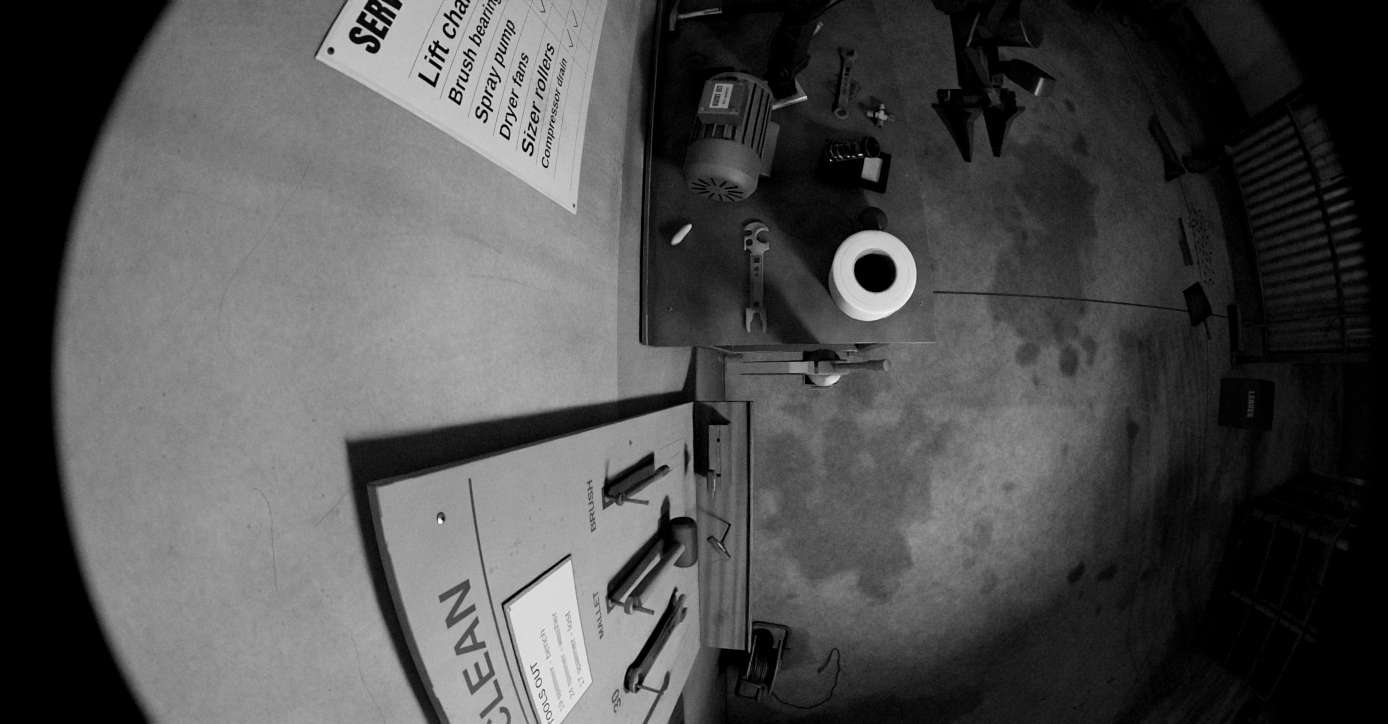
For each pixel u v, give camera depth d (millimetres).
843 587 1646
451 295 332
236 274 119
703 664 1292
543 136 440
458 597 269
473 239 355
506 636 319
